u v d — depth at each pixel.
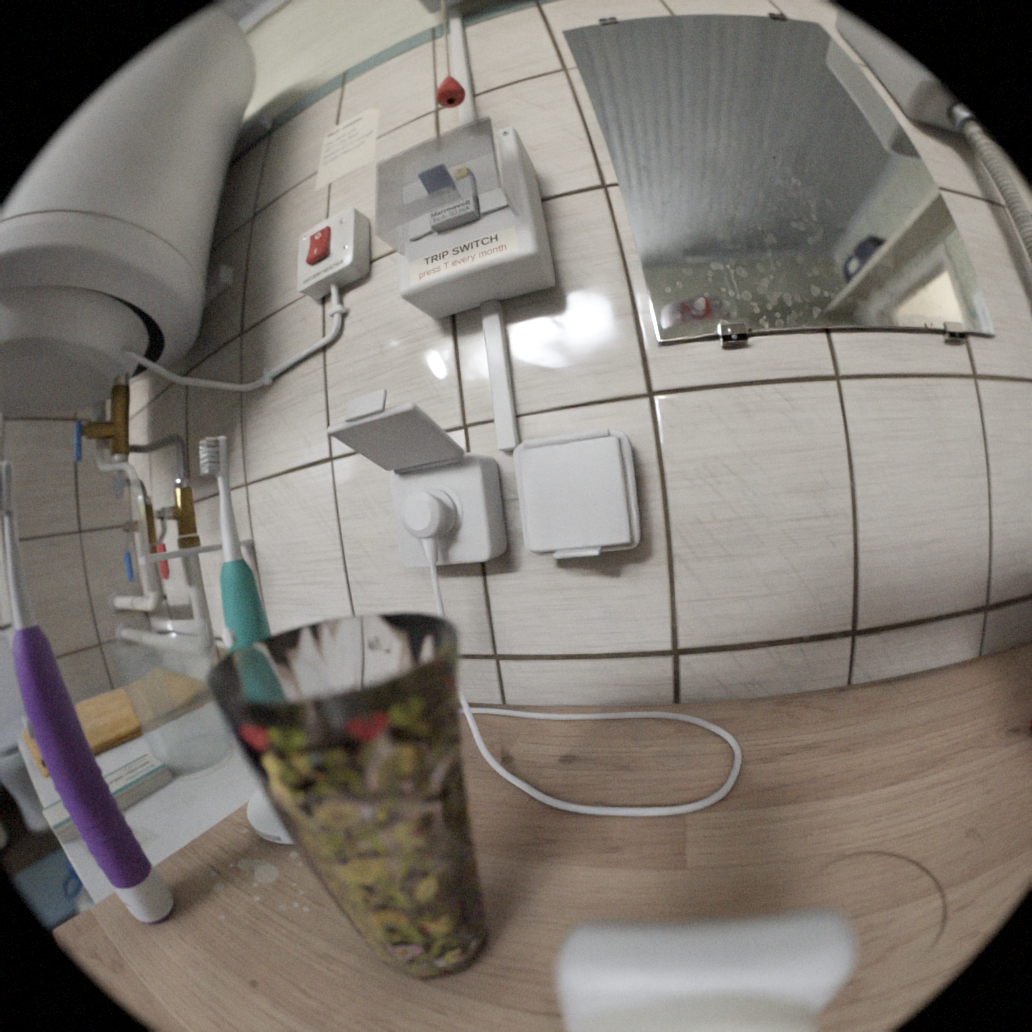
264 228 0.410
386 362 0.369
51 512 0.415
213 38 0.172
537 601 0.350
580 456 0.277
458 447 0.290
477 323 0.337
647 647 0.325
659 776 0.229
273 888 0.145
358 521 0.397
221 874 0.146
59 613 0.417
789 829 0.154
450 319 0.344
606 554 0.327
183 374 0.486
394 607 0.395
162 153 0.205
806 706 0.261
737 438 0.286
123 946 0.070
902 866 0.098
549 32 0.263
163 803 0.245
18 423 0.339
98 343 0.254
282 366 0.399
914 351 0.225
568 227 0.302
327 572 0.418
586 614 0.338
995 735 0.135
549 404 0.327
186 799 0.259
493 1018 0.085
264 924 0.120
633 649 0.329
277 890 0.144
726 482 0.293
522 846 0.186
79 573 0.465
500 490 0.349
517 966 0.111
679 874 0.148
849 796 0.158
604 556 0.328
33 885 0.370
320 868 0.094
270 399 0.422
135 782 0.243
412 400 0.364
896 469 0.246
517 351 0.330
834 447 0.263
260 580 0.458
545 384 0.326
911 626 0.252
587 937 0.058
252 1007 0.071
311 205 0.382
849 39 0.137
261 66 0.408
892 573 0.255
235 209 0.430
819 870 0.121
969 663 0.220
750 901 0.120
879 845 0.117
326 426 0.398
